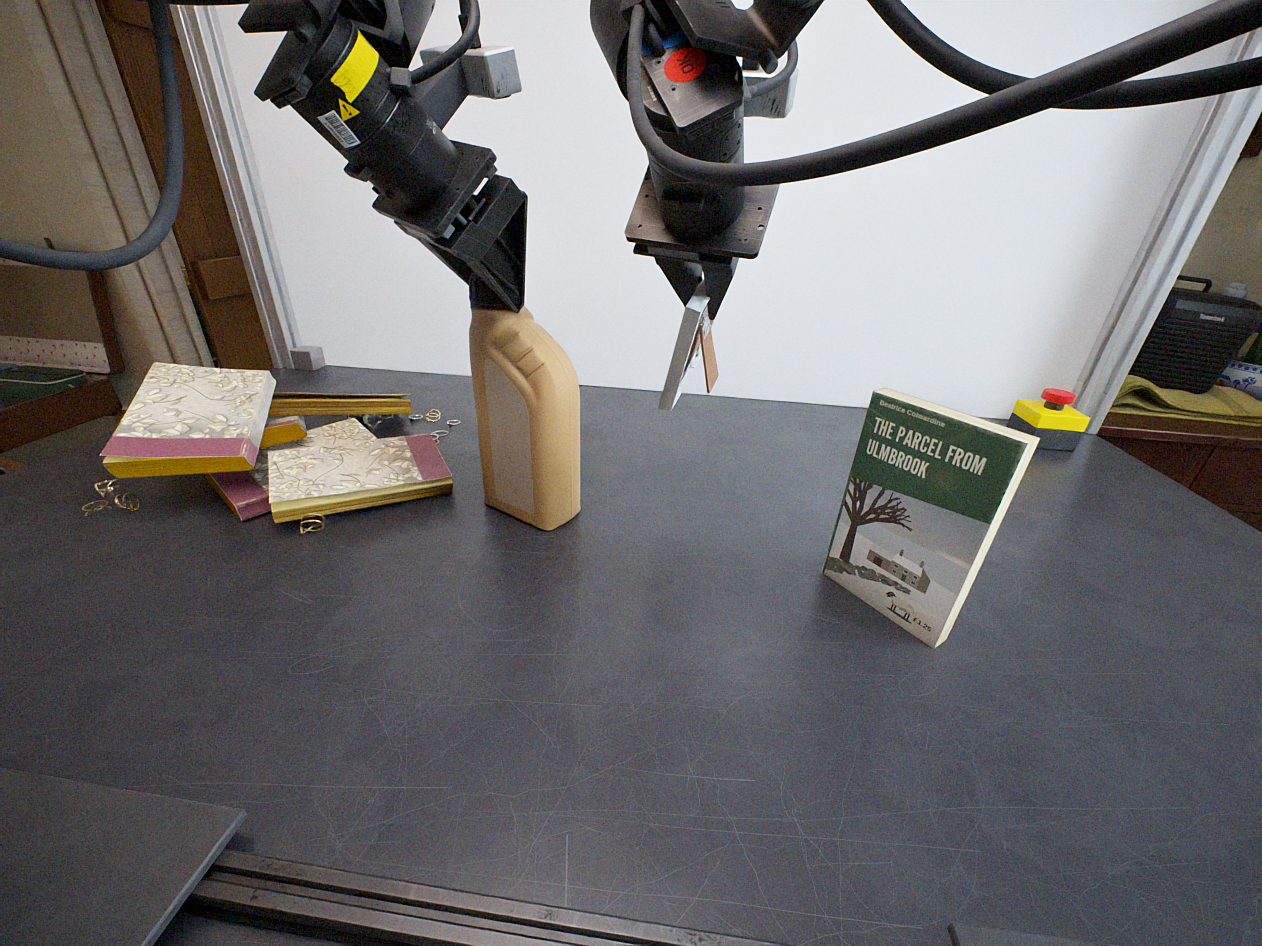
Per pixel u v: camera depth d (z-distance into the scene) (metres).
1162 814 0.294
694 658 0.383
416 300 0.894
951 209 0.738
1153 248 0.708
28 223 1.623
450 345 0.926
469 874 0.255
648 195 0.388
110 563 0.448
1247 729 0.347
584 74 0.714
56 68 1.389
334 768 0.298
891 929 0.242
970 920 0.246
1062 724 0.345
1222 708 0.362
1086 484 0.666
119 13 1.455
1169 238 0.690
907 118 0.694
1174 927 0.246
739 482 0.630
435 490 0.559
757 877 0.259
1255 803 0.302
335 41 0.287
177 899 0.219
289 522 0.514
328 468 0.542
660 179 0.329
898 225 0.755
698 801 0.291
